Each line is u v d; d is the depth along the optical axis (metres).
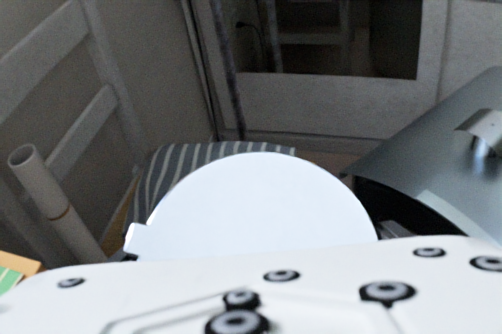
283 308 0.055
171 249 0.128
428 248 0.069
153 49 1.155
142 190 0.857
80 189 0.906
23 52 0.602
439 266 0.062
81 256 0.696
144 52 1.111
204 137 1.568
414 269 0.062
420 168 0.611
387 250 0.073
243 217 0.133
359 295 0.054
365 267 0.066
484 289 0.052
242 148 0.891
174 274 0.071
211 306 0.056
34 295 0.065
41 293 0.066
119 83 0.862
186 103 1.396
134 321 0.052
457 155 0.608
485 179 0.557
